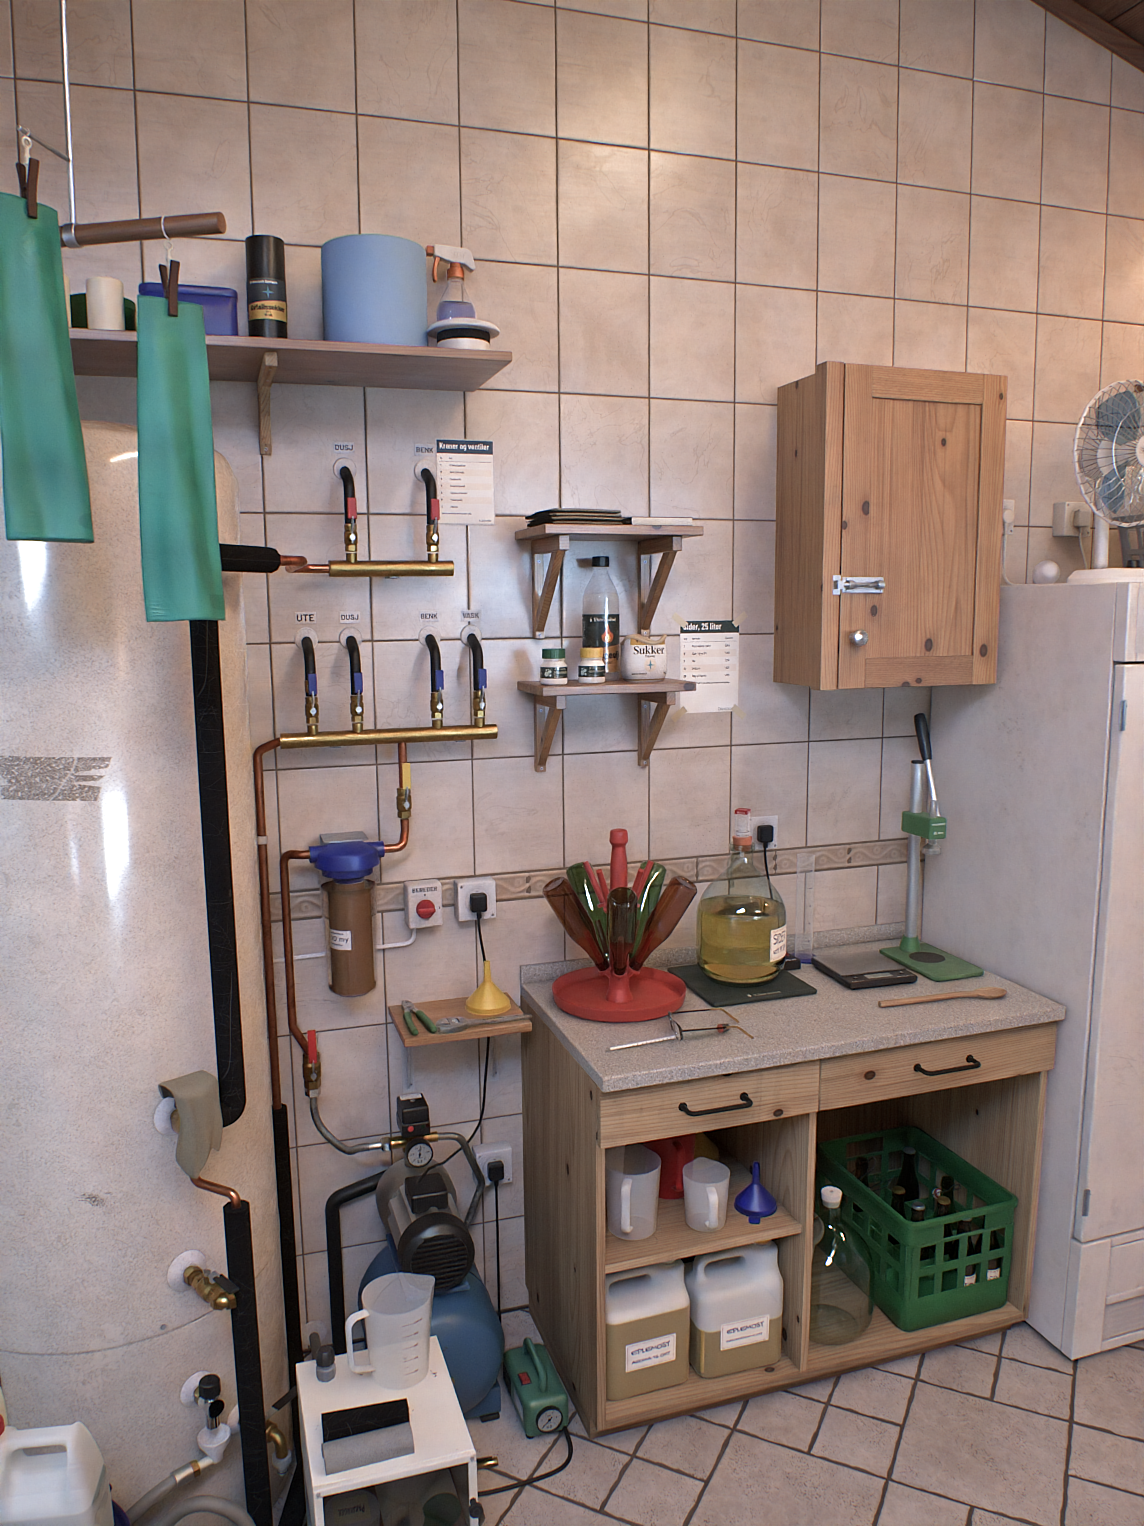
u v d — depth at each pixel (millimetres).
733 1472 2096
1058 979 2350
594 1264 2087
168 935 1701
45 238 1297
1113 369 2765
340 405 2199
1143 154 2705
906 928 2642
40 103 1958
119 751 1620
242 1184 1869
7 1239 1679
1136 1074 2295
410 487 2265
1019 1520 1966
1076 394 2740
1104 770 2197
